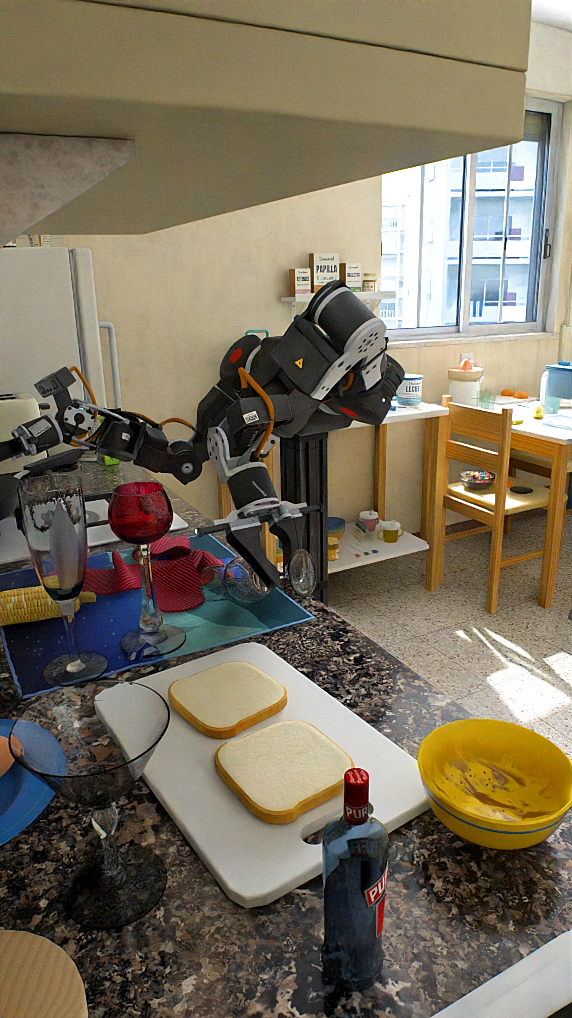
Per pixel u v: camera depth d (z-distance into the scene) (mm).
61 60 178
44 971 421
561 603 2873
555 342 3644
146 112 200
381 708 705
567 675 2350
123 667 787
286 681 736
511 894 483
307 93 212
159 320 2604
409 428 3326
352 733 648
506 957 436
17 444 1102
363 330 789
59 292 1719
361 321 793
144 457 1233
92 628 883
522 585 3053
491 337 3393
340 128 229
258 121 216
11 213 225
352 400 987
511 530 3721
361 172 324
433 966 432
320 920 468
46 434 1148
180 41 190
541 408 2889
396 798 564
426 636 2640
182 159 279
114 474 1612
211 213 495
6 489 1257
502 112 248
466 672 2389
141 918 472
